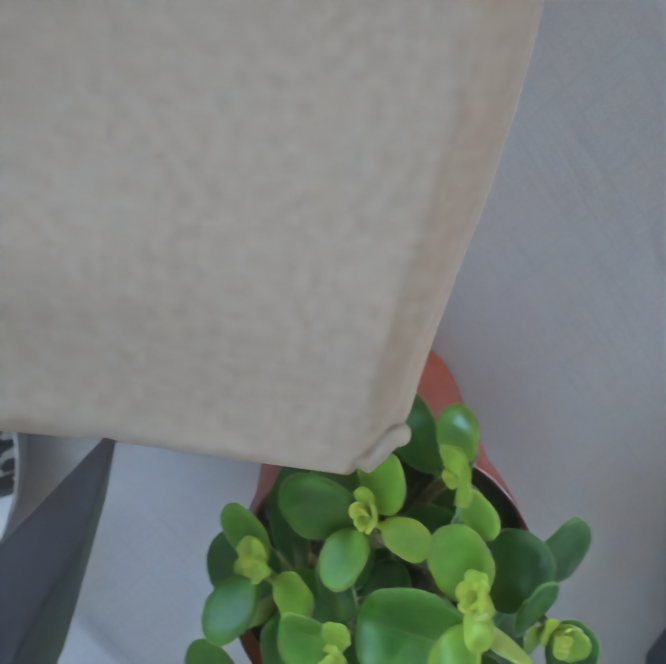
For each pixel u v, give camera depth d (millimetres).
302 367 179
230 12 151
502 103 165
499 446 376
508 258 347
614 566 399
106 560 388
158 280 169
